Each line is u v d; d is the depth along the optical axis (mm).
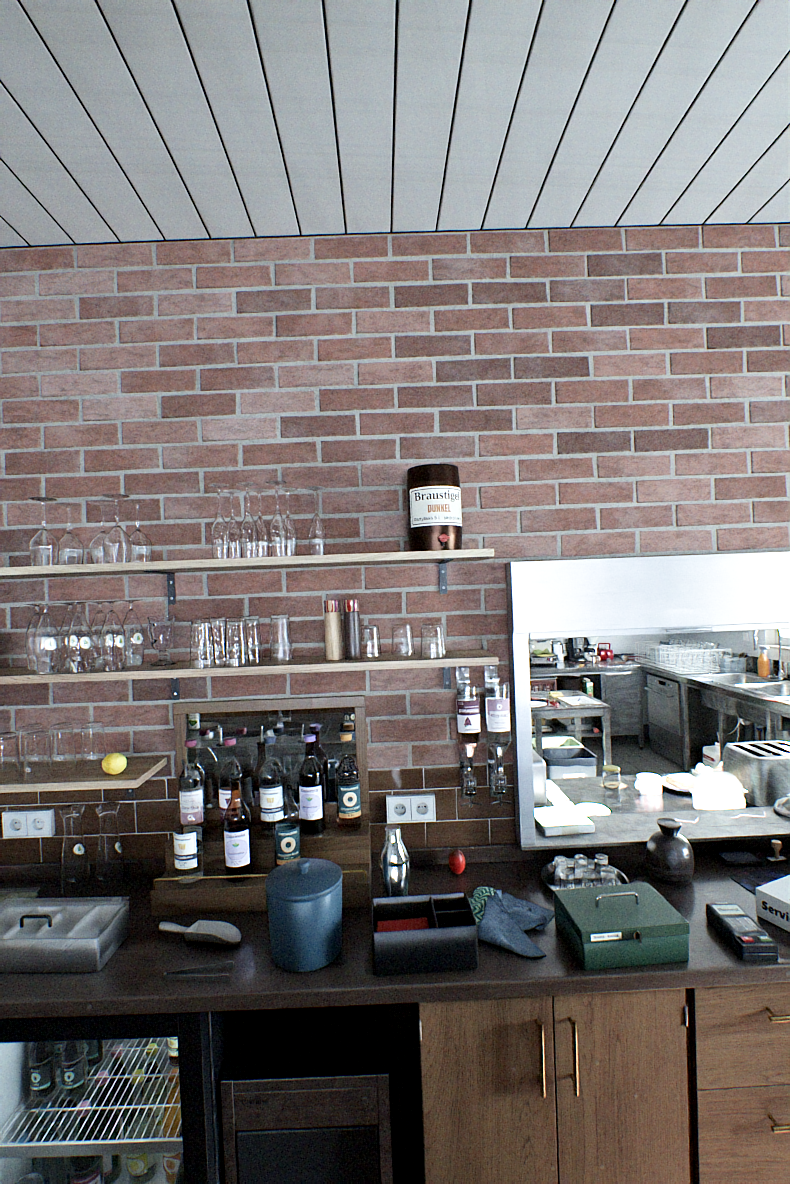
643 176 1547
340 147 1409
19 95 1220
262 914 1501
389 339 1760
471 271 1761
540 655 5992
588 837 1727
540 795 1977
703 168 1523
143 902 1582
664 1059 1231
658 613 1689
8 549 1744
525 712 1698
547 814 1852
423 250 1761
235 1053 1379
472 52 1167
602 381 1765
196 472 1753
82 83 1199
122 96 1236
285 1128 1303
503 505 1760
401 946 1240
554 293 1763
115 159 1416
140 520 1750
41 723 1744
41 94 1220
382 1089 1302
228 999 1201
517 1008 1227
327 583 1756
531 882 1612
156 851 1747
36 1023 1214
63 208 1582
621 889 1394
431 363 1760
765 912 1377
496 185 1564
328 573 1757
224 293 1754
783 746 2177
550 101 1294
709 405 1770
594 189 1593
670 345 1768
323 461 1755
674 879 1554
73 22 1069
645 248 1767
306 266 1755
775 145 1447
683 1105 1231
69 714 1745
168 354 1750
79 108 1261
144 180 1491
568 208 1671
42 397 1748
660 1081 1231
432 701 1758
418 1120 1541
